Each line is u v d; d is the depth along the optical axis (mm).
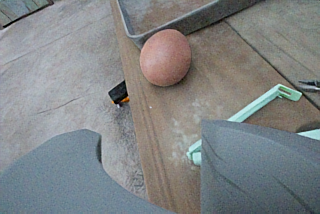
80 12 2523
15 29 3012
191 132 178
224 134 73
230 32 242
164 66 179
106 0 2471
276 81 180
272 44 208
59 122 1356
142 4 368
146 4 362
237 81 194
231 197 70
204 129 96
